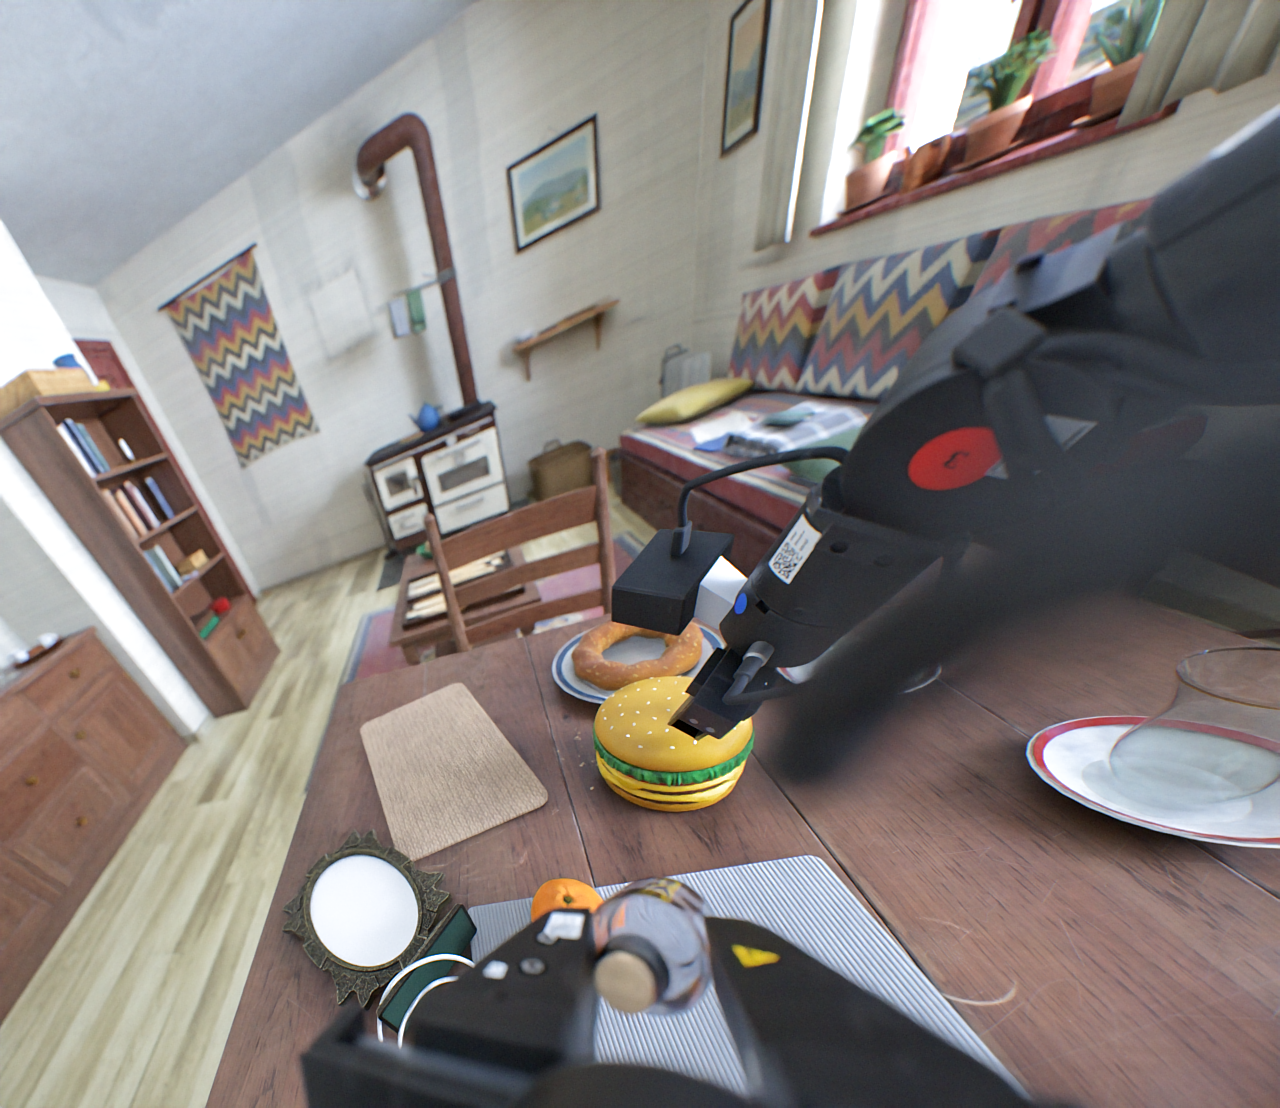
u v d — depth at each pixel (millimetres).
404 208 2763
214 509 4094
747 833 359
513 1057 87
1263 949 226
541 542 2910
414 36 2302
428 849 459
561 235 2762
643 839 388
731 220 2370
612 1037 290
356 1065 94
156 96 1926
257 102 2229
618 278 2853
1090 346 123
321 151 2654
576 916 150
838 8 1600
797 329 1901
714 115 2333
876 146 1601
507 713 582
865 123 1685
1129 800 284
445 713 625
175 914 1578
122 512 2063
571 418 3353
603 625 574
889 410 153
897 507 169
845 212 1705
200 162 2456
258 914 1439
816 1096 66
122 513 2062
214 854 1747
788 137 1790
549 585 2405
